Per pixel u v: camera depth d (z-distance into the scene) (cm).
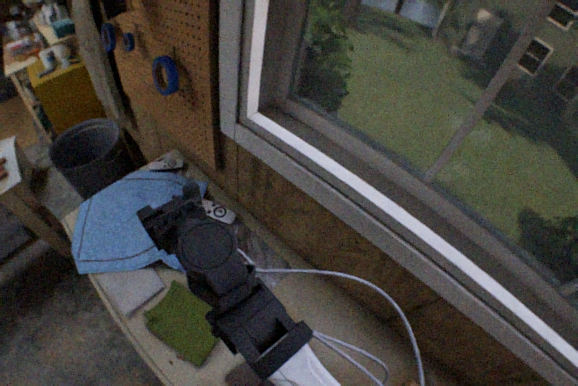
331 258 67.6
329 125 54.0
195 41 49.2
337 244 62.0
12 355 93.5
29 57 152.6
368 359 60.7
